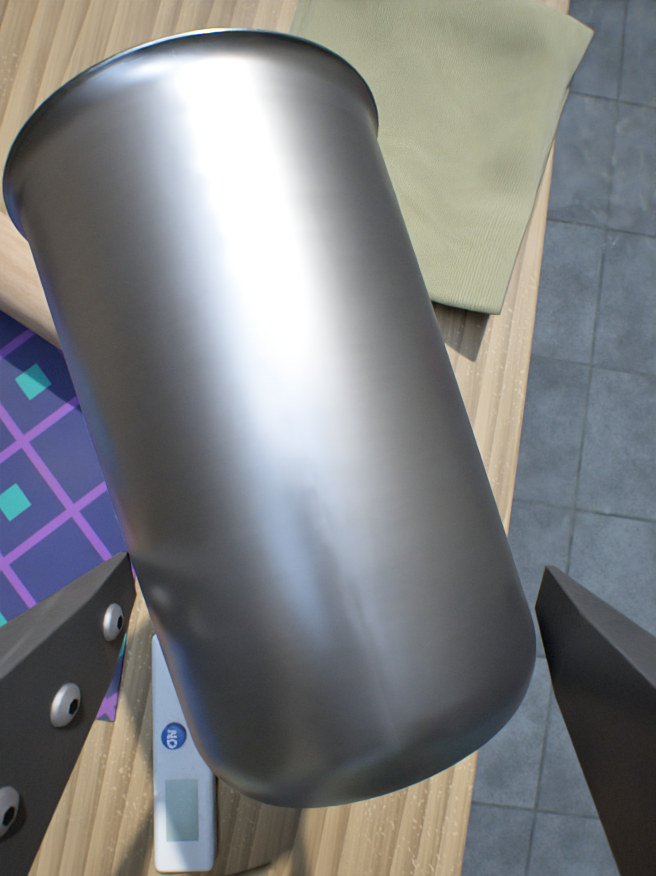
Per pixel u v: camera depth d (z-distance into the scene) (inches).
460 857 10.98
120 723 11.00
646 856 2.66
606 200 45.24
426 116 11.89
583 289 44.59
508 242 11.15
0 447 11.24
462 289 11.15
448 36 11.87
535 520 43.10
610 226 45.04
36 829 2.91
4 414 11.29
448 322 11.77
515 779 41.63
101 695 3.48
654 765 2.59
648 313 44.58
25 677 2.73
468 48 11.91
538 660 42.34
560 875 41.16
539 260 11.94
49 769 2.99
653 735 2.60
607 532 43.17
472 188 11.75
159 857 10.31
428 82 11.89
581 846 41.37
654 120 45.87
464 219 11.57
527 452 43.49
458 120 11.90
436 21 11.75
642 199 45.30
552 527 43.09
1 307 10.32
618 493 43.45
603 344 44.30
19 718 2.71
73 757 3.22
